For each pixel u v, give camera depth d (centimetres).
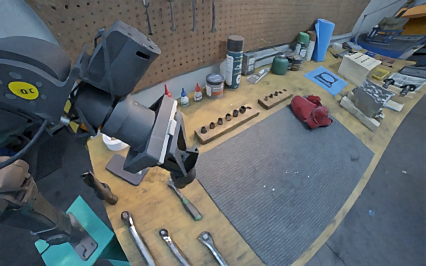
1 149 148.0
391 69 108.1
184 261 37.1
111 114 18.8
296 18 81.8
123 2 38.4
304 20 86.3
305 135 63.2
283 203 47.6
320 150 58.6
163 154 21.3
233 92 79.6
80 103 16.9
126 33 14.4
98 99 17.9
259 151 59.0
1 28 30.9
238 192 50.4
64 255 42.3
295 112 69.4
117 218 45.0
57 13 31.6
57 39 34.3
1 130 14.0
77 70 13.0
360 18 131.2
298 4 74.7
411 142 169.4
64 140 179.5
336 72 96.5
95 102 17.8
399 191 130.7
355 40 133.4
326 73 94.0
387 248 103.5
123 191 50.6
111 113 19.0
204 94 78.8
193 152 27.8
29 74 11.1
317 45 96.1
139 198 49.4
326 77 91.1
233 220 45.2
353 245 105.4
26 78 11.2
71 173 151.4
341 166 54.0
